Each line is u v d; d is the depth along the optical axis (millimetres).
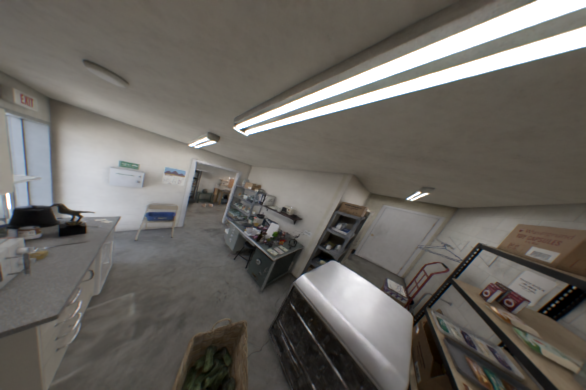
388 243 2887
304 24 265
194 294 1324
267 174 2702
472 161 640
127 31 372
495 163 611
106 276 1250
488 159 591
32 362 509
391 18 229
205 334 858
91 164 1604
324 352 726
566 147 422
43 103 1222
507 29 175
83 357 783
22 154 1265
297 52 322
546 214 988
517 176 686
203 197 5087
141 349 868
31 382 533
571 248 500
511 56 202
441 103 369
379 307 859
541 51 188
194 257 1859
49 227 947
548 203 989
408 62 240
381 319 769
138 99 826
